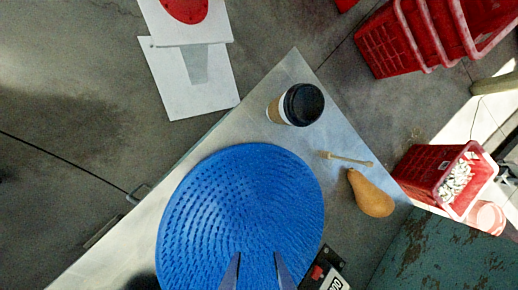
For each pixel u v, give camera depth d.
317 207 0.326
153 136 0.965
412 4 1.054
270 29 1.153
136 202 0.493
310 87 0.217
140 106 0.935
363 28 1.298
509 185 2.089
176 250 0.242
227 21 0.466
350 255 0.414
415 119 1.724
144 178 0.967
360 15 1.395
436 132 1.833
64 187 0.870
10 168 0.819
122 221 0.251
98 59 0.871
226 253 0.253
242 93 1.120
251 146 0.276
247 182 0.257
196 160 0.277
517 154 1.992
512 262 0.357
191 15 0.428
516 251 0.362
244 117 0.299
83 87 0.861
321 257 0.379
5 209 0.828
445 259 0.393
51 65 0.828
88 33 0.857
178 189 0.243
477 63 1.897
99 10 0.866
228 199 0.251
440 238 0.415
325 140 0.366
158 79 0.943
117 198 0.936
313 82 0.343
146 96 0.941
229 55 1.073
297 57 0.326
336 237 0.396
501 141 2.139
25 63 0.809
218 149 0.288
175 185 0.269
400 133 1.677
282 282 0.170
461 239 0.399
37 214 0.855
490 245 0.378
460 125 1.929
